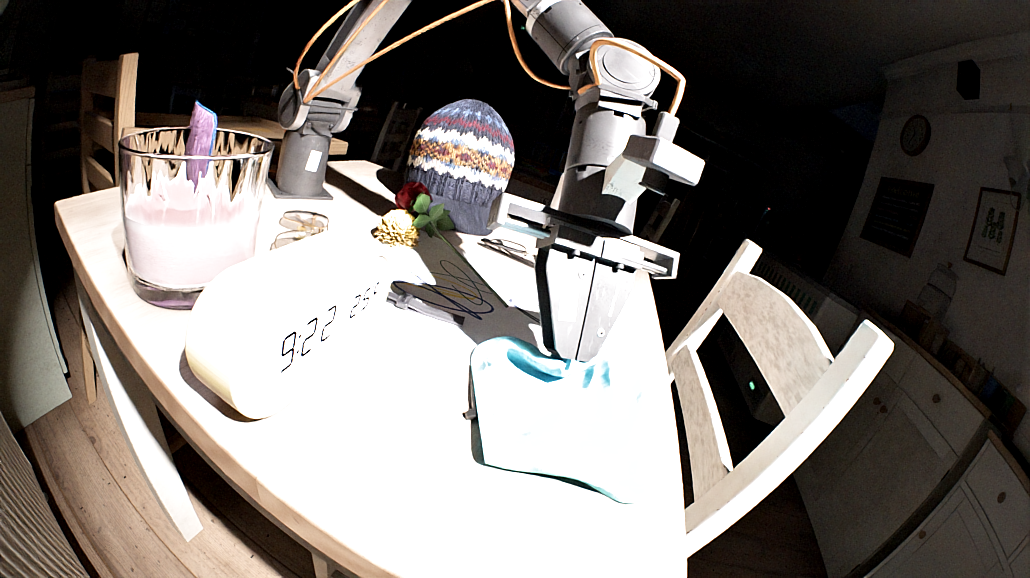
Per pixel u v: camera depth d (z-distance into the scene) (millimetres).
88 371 586
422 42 6295
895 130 1552
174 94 2423
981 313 700
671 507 197
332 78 405
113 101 2299
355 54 395
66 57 1388
